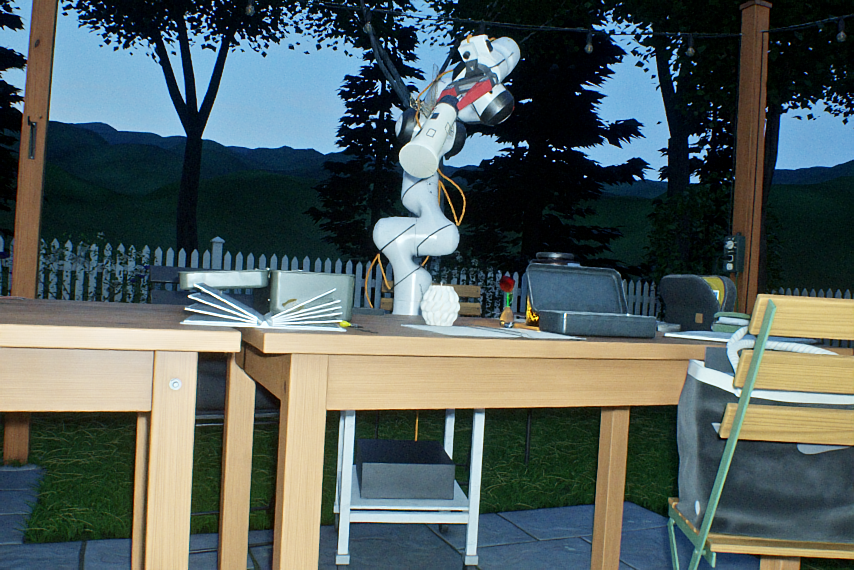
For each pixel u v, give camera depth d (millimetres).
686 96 6365
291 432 1063
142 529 1537
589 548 2336
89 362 960
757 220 3374
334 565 2077
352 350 1045
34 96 2846
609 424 2030
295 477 1067
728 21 5833
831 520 1098
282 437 1087
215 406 1956
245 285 1300
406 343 1077
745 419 999
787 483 1110
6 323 876
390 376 1131
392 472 2020
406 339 1077
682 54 6212
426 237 2122
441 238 2123
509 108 1838
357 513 1931
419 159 1426
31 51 2836
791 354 946
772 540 1127
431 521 1959
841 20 2992
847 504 1086
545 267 1504
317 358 1076
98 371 965
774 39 5913
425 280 2136
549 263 1606
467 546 1974
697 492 1161
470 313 3086
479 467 1976
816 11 5888
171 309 1443
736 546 1087
